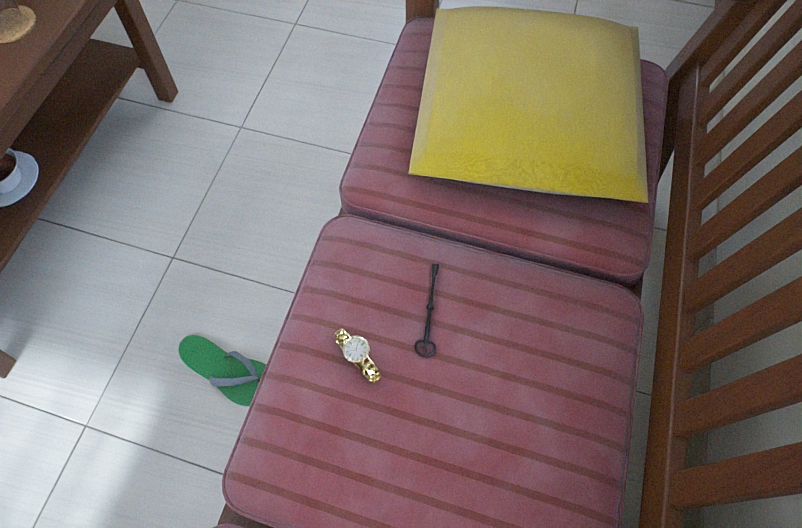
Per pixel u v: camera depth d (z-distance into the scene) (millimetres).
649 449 806
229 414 1246
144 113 1641
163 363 1302
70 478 1194
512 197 952
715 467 672
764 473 598
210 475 1190
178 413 1250
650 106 1040
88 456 1213
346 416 796
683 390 802
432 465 764
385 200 964
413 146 931
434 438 779
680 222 937
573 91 903
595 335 841
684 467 758
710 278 811
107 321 1352
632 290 954
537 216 935
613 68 933
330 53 1729
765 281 1023
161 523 1151
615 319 854
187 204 1496
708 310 1229
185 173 1541
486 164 886
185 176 1537
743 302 1090
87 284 1397
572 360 824
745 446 955
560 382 810
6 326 1352
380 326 854
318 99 1648
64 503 1172
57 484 1189
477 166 890
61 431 1238
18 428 1243
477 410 795
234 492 764
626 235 918
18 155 1380
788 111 765
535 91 904
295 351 844
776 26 864
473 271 893
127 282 1397
